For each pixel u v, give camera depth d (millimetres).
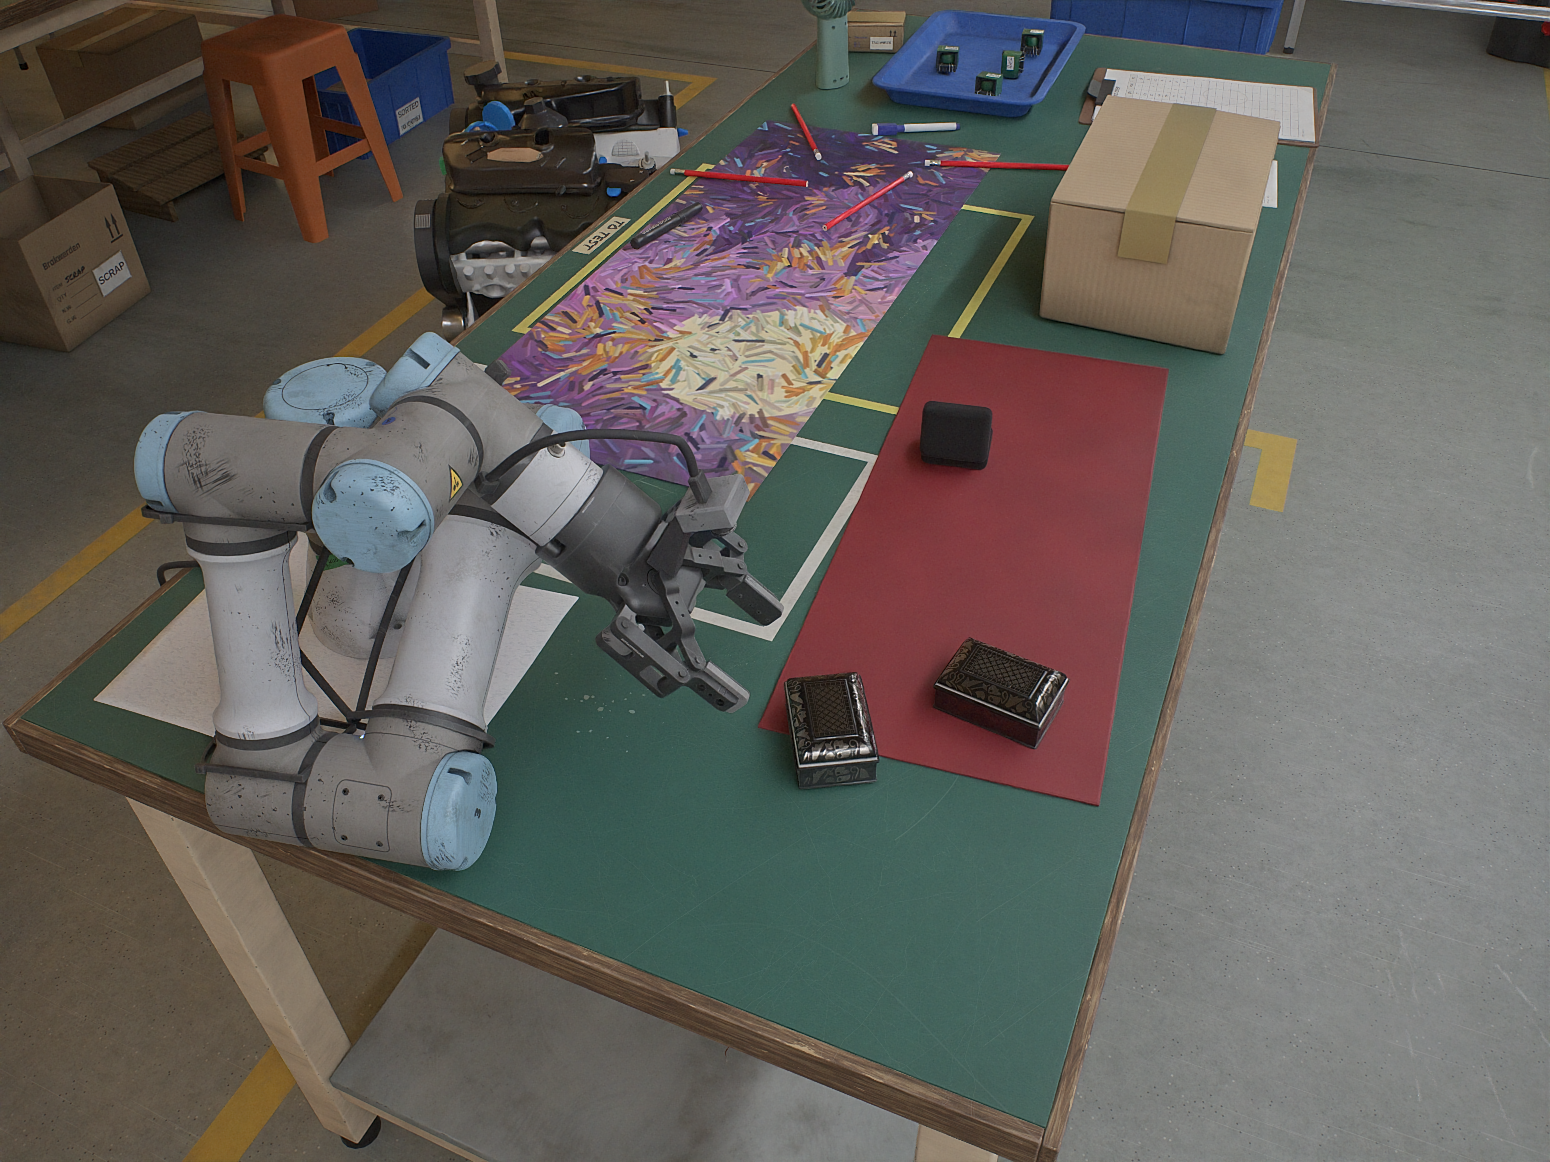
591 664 937
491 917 771
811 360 1253
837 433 1157
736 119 1749
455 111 2257
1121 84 1806
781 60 4105
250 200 3382
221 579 714
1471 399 2500
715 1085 1264
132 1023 1533
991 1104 673
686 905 774
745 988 730
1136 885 1651
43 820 1779
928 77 1852
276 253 3132
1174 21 2755
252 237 3206
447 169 1964
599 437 706
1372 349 2652
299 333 2821
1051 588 984
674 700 907
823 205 1525
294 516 684
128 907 1663
